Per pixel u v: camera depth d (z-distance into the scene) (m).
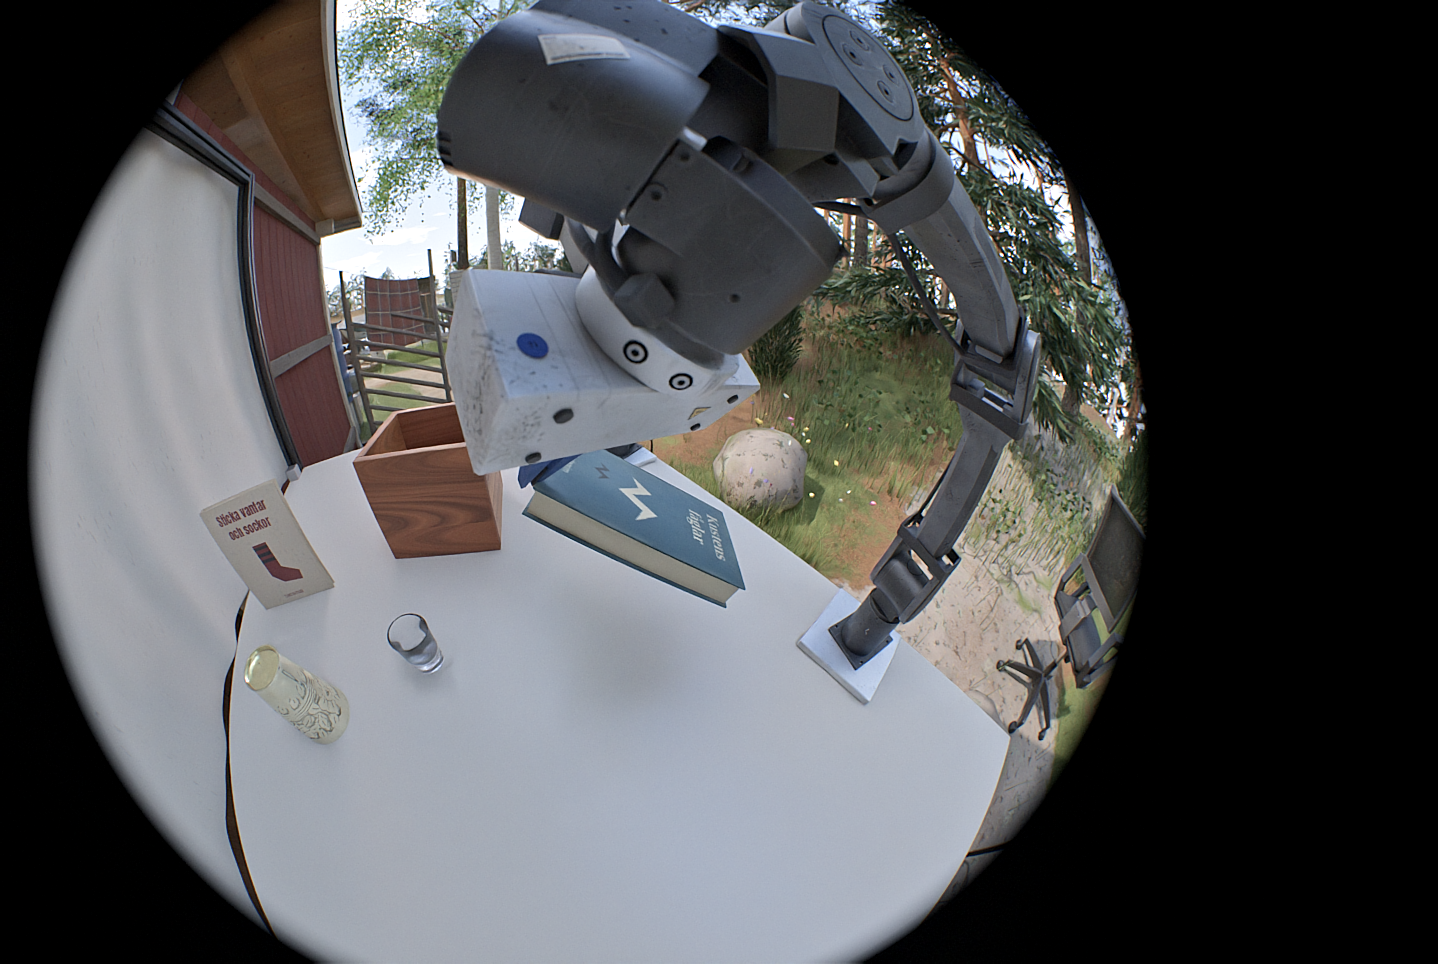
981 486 0.151
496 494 0.569
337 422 1.870
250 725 0.178
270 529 0.331
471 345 0.091
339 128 0.614
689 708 0.300
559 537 0.559
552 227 0.125
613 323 0.091
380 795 0.181
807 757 0.214
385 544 0.531
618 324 0.090
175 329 0.213
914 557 1.234
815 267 0.060
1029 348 0.062
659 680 0.336
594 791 0.223
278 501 0.328
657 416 0.130
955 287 0.087
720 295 0.073
